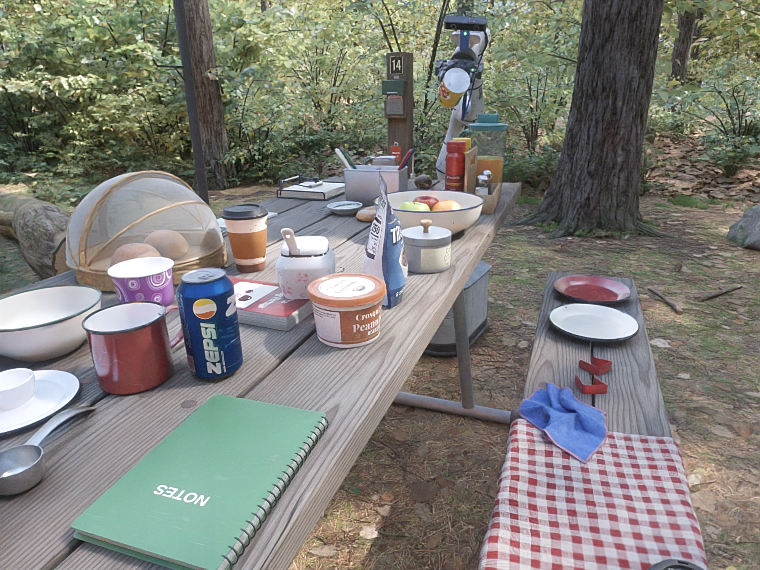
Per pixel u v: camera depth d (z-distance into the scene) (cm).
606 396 109.4
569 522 77.4
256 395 56.2
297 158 791.1
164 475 42.7
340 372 60.5
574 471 87.9
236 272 95.4
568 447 92.2
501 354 219.1
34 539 37.8
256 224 91.6
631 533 75.0
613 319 143.1
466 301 212.6
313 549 126.4
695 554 70.7
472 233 117.9
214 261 95.0
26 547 37.1
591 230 401.2
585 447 92.9
